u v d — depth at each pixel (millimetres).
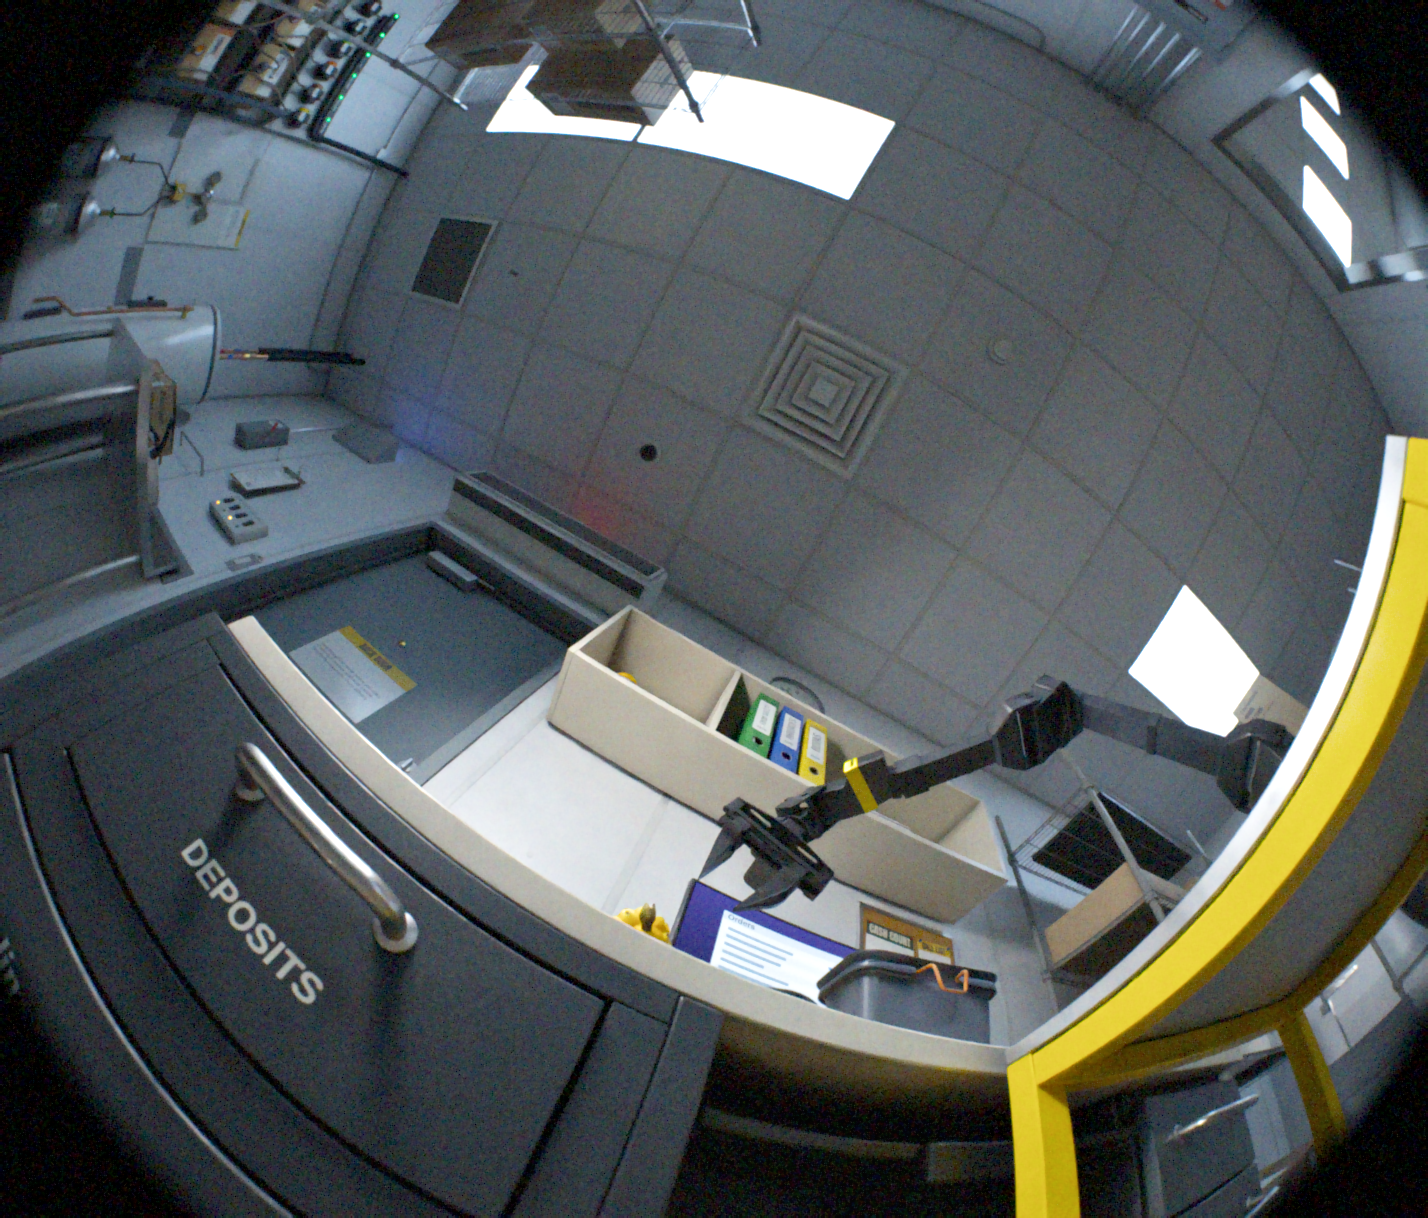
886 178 1453
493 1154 89
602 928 238
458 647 1415
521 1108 114
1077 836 1383
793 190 1569
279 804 139
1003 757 503
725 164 1569
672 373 1991
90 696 100
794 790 1088
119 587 560
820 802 560
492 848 248
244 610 950
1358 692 73
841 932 1018
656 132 1541
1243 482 1414
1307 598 1403
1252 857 113
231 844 129
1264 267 908
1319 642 1424
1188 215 1011
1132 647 1868
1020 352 1605
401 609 1405
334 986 115
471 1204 63
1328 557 1272
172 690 154
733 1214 315
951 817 1426
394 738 1000
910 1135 294
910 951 1013
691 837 1112
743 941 686
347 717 957
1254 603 1564
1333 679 90
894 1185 228
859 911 1086
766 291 1775
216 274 1101
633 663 1496
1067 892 1539
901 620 2131
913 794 539
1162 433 1511
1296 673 1542
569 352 2048
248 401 1791
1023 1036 819
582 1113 125
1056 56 813
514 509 1819
